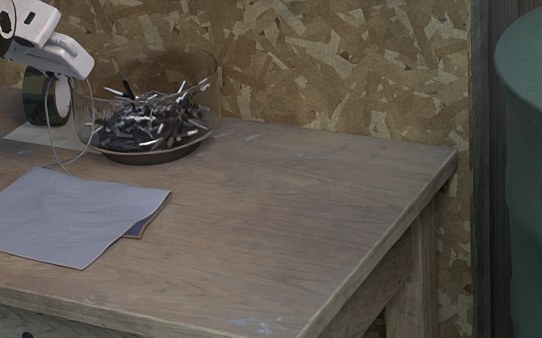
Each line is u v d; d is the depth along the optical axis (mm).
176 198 2170
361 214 2074
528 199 1717
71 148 2369
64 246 2052
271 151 2296
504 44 1782
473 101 2227
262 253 1992
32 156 2354
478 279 2386
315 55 2304
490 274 2508
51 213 2132
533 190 1695
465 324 2403
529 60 1714
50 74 2166
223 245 2022
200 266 1972
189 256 2001
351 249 1981
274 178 2205
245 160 2273
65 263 2004
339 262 1951
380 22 2220
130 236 2063
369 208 2089
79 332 2002
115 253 2026
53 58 2067
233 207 2127
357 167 2217
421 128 2271
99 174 2270
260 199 2144
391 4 2197
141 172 2264
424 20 2182
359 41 2253
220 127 2400
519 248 1787
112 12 2462
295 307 1853
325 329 1982
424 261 2275
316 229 2043
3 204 2195
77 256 2020
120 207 2147
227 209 2123
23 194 2217
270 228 2057
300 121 2377
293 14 2289
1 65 2641
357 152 2267
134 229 2073
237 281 1926
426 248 2274
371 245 1987
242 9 2331
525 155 1694
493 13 2280
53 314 1946
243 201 2142
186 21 2396
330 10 2253
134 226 2080
